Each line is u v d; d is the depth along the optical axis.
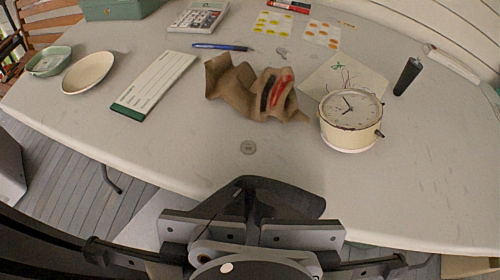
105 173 0.829
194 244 0.080
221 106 0.367
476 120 0.446
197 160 0.311
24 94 0.359
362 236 0.274
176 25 0.478
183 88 0.385
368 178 0.318
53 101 0.351
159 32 0.493
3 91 0.769
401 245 0.273
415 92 0.455
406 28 0.662
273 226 0.099
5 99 0.347
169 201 0.538
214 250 0.078
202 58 0.436
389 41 0.587
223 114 0.359
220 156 0.317
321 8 0.651
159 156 0.308
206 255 0.078
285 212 0.134
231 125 0.348
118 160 0.299
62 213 0.873
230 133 0.340
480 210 0.295
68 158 1.048
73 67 0.385
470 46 0.576
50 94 0.362
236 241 0.098
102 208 0.933
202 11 0.534
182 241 0.096
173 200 0.540
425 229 0.275
